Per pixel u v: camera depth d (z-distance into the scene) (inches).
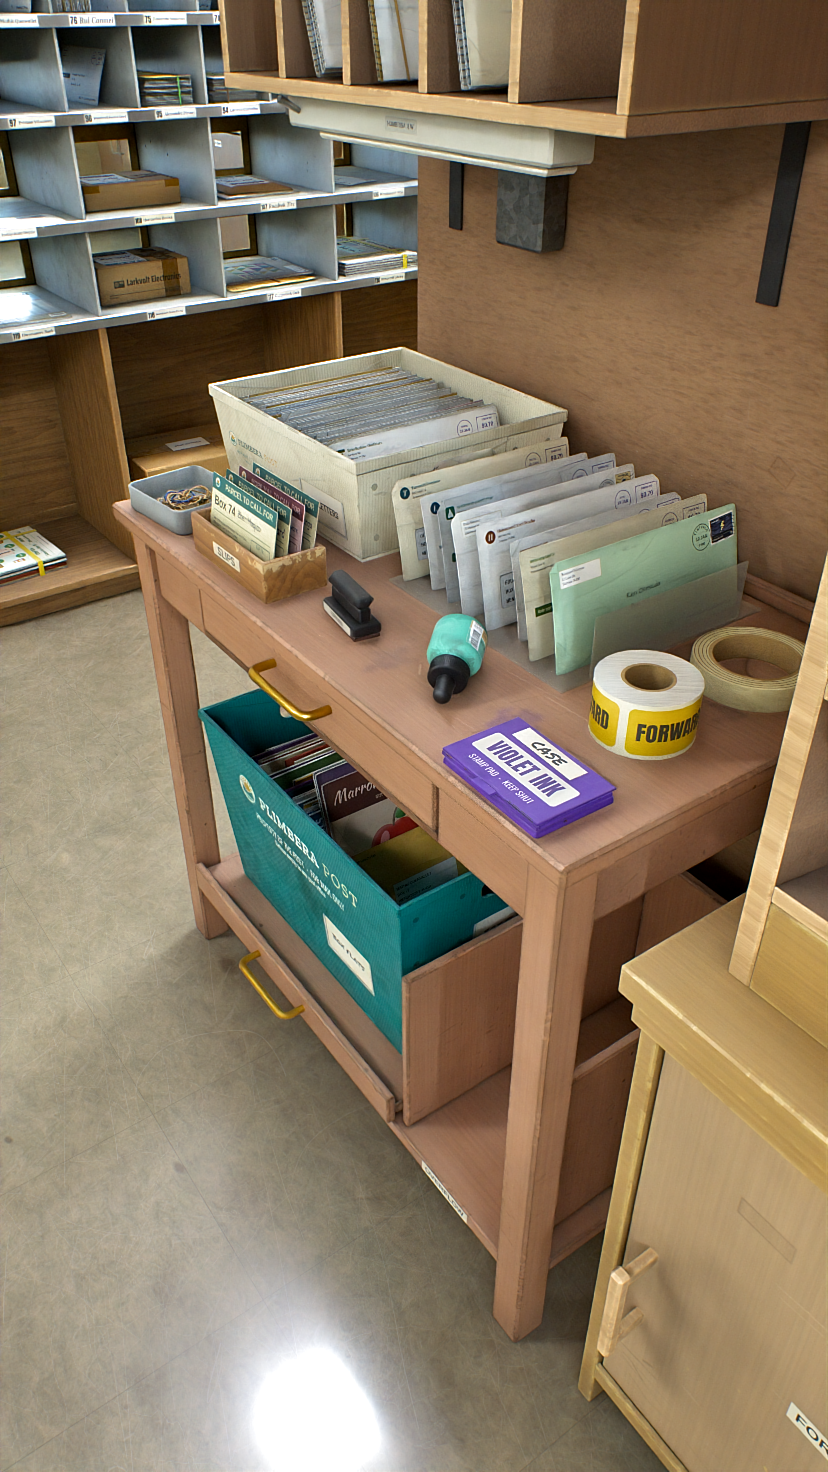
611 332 47.38
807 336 39.61
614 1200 37.66
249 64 46.10
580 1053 54.24
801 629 41.75
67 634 99.31
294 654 40.48
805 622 42.14
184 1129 56.11
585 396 50.00
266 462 50.44
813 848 28.53
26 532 106.75
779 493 42.93
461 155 37.30
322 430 48.73
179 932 67.84
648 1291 38.36
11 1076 58.87
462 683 37.24
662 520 41.17
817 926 27.39
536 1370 46.31
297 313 109.77
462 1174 48.72
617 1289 36.17
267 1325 47.88
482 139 35.83
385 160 109.11
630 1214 37.68
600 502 42.69
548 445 47.10
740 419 43.28
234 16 44.88
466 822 35.90
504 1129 50.63
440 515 41.71
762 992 29.93
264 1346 47.14
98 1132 55.97
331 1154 54.89
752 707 36.83
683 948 31.63
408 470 45.24
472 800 33.20
